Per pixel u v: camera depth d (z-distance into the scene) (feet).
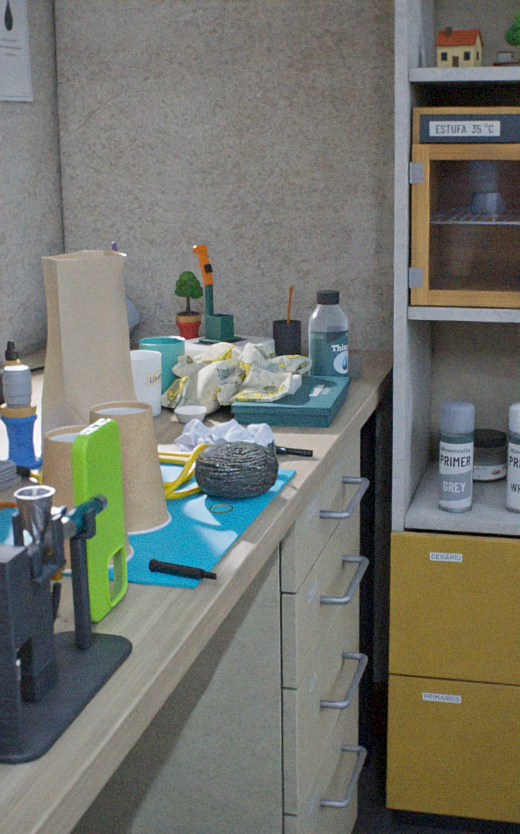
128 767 4.814
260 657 4.538
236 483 3.962
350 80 6.577
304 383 5.474
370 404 5.616
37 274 6.931
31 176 6.785
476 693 5.934
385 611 7.260
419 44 5.772
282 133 6.746
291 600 4.454
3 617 2.306
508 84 5.864
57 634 2.955
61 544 2.599
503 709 5.916
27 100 6.626
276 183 6.823
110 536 3.117
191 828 4.805
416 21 5.638
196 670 4.624
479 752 6.005
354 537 5.638
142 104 6.919
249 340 6.134
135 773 4.812
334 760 5.406
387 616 7.265
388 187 6.662
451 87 6.305
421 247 5.610
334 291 5.657
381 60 6.508
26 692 2.593
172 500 4.047
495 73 5.318
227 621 4.539
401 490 5.860
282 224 6.870
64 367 4.547
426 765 6.099
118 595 3.198
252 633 4.523
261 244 6.930
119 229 7.136
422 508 6.039
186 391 5.416
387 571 7.197
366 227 6.747
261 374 5.274
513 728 5.926
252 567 3.597
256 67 6.696
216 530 3.738
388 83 6.527
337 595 5.275
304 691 4.674
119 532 3.179
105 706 2.620
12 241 6.597
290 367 5.457
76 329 4.558
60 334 4.514
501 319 5.571
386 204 6.687
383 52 6.495
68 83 7.005
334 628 5.242
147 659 2.854
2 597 2.296
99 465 3.022
